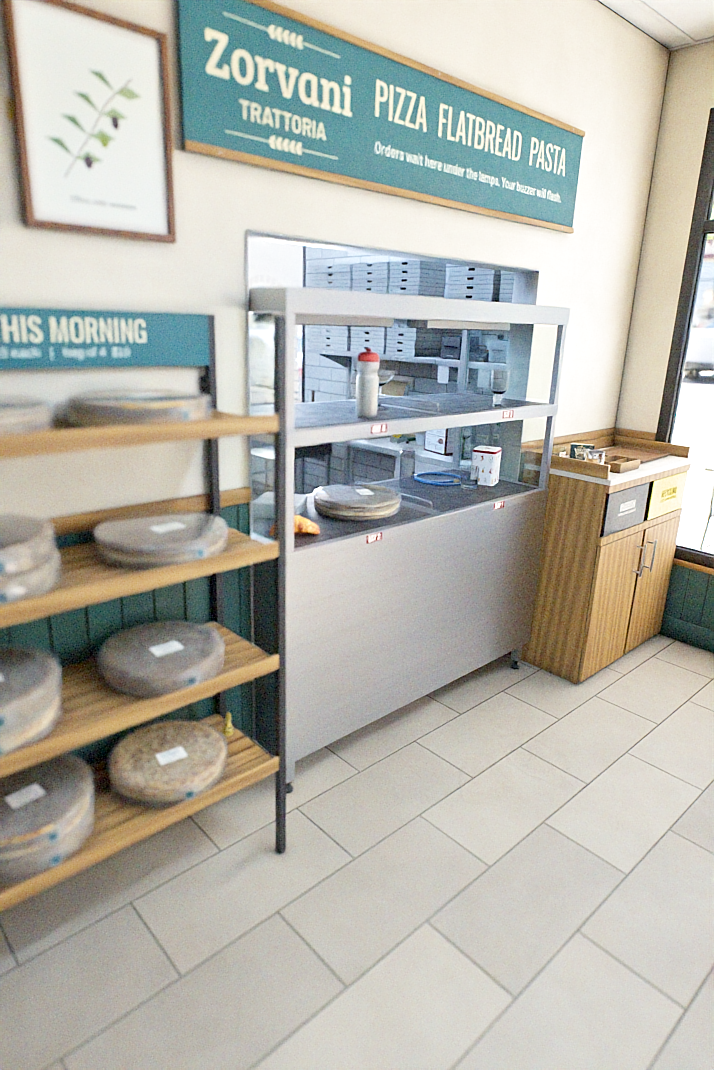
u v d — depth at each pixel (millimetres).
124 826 1725
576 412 3384
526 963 1762
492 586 2910
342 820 2246
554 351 2850
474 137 2395
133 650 1804
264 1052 1526
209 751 1937
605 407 3577
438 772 2504
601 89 2877
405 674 2632
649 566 3368
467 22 2274
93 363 1664
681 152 3213
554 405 2890
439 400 2878
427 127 2235
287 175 1949
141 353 1741
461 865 2075
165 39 1607
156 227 1710
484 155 2452
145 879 1984
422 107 2200
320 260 5230
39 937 1789
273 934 1821
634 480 3011
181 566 1596
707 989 1709
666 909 1942
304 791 2378
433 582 2612
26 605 1368
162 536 1674
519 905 1939
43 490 1693
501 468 3205
